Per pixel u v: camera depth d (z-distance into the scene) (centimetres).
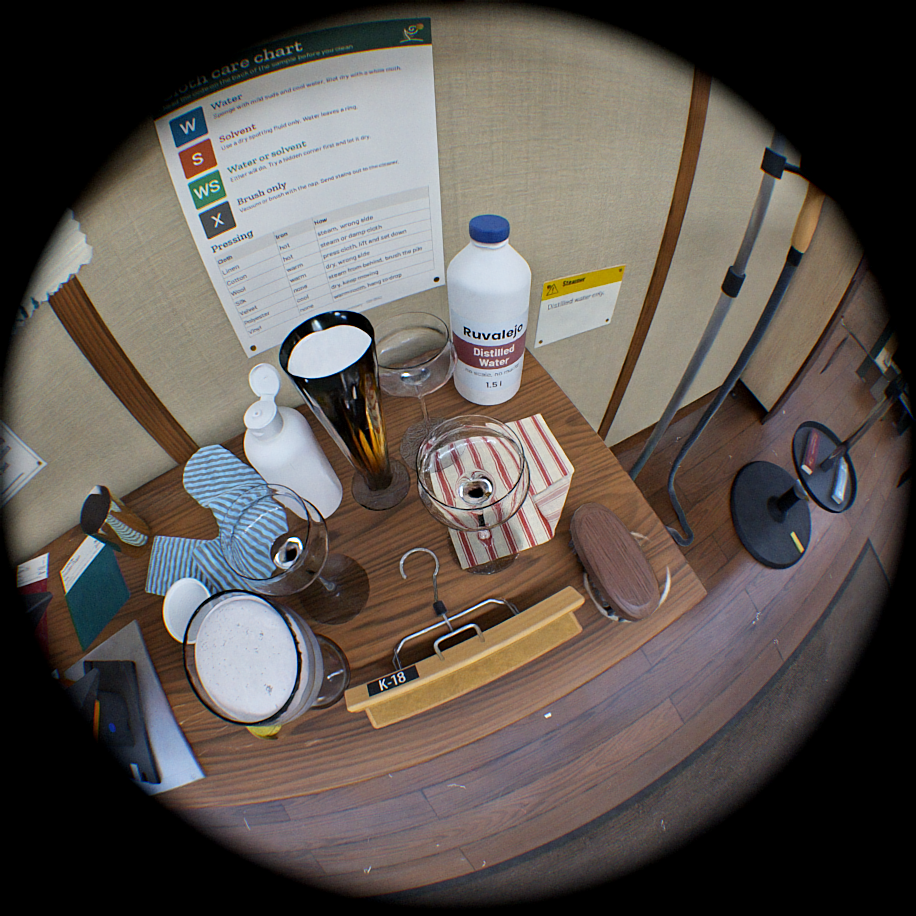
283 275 41.7
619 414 117.5
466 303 41.8
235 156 27.4
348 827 80.9
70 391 34.4
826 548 115.8
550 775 90.0
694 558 122.4
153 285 33.2
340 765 32.9
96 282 28.0
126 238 27.0
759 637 103.6
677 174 51.0
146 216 26.7
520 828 80.3
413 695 36.5
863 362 158.1
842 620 97.5
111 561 44.8
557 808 83.3
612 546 40.1
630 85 34.3
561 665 38.3
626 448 143.9
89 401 37.4
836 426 147.0
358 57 23.8
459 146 37.5
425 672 33.1
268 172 30.8
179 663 38.0
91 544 46.0
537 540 45.8
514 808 84.6
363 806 85.7
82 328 30.0
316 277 44.2
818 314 98.2
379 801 86.9
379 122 31.5
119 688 33.3
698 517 130.1
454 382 57.2
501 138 38.2
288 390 56.0
